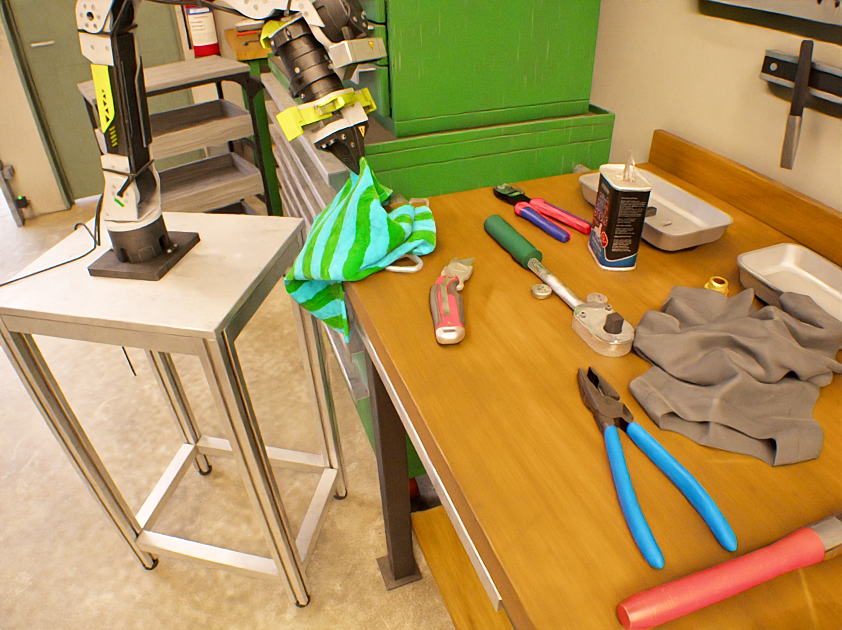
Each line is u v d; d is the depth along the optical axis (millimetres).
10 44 2578
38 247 2782
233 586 1270
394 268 654
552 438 442
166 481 1362
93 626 1175
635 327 559
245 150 3388
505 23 852
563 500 393
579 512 384
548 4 857
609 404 453
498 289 623
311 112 634
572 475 411
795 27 645
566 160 985
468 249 700
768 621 309
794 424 424
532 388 491
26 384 919
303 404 1778
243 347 2028
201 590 1260
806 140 678
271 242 939
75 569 1294
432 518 1196
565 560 354
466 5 815
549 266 661
